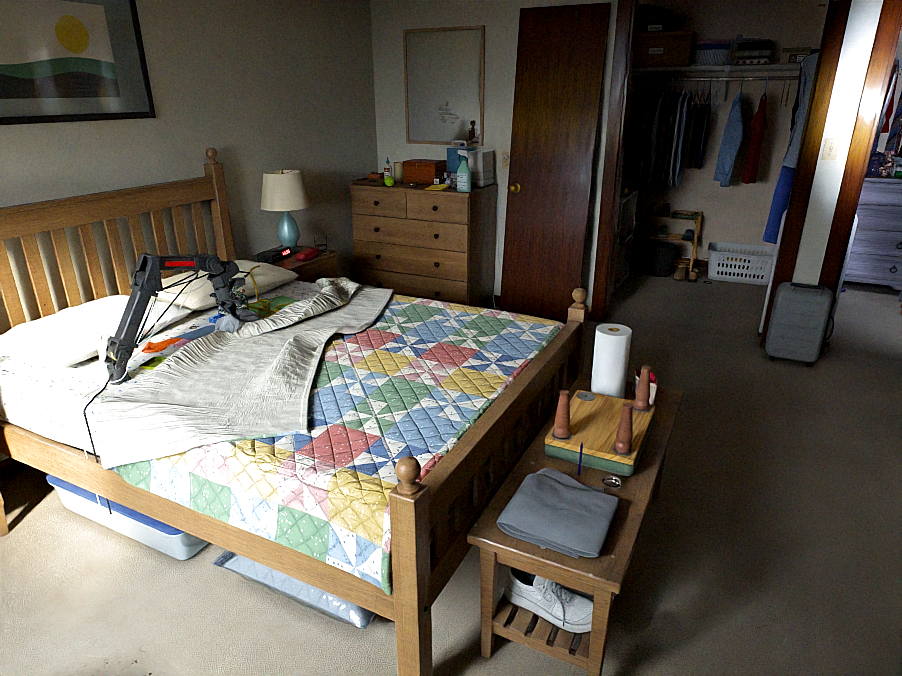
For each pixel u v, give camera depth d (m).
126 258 2.949
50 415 2.086
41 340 2.187
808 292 3.465
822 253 3.561
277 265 3.444
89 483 2.074
